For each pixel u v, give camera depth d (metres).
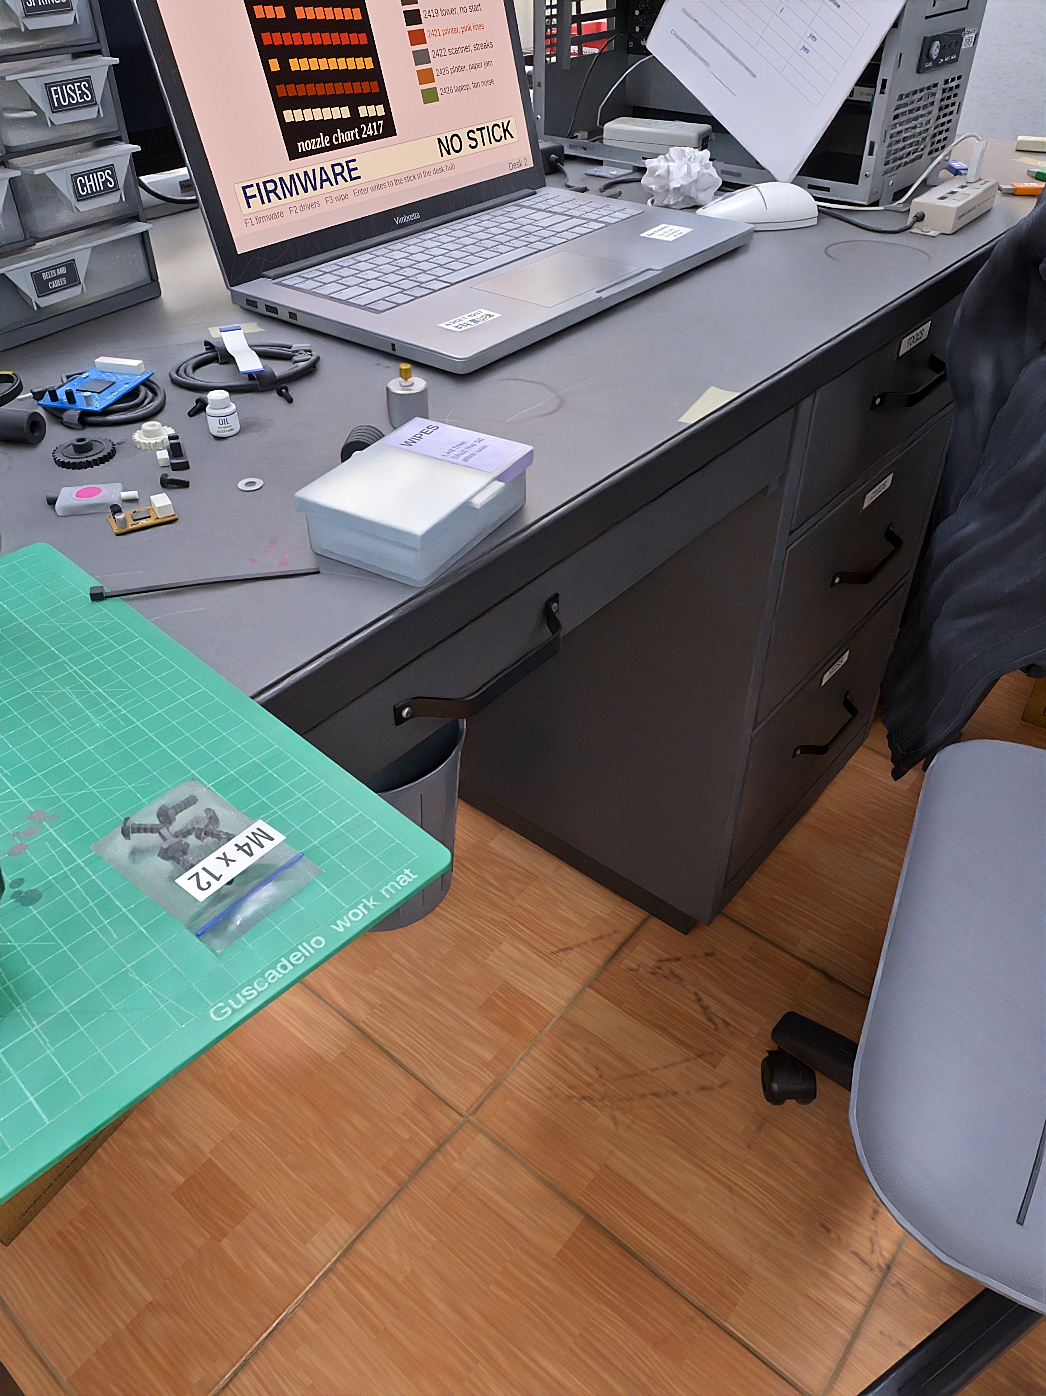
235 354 0.660
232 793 0.366
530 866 1.326
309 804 0.361
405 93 0.851
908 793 1.427
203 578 0.482
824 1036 1.015
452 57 0.882
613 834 1.204
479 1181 1.009
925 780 0.857
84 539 0.511
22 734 0.391
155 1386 0.874
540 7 1.086
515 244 0.842
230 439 0.599
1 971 0.307
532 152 0.976
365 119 0.826
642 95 1.250
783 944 1.228
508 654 0.591
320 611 0.460
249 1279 0.940
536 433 0.604
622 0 1.192
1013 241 0.732
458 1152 1.032
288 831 0.351
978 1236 0.559
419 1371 0.882
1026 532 0.795
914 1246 0.959
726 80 0.988
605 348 0.709
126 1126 1.055
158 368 0.685
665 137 1.108
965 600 0.851
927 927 0.713
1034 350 0.800
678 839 1.131
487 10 0.903
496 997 1.173
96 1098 0.275
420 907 1.237
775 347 0.709
